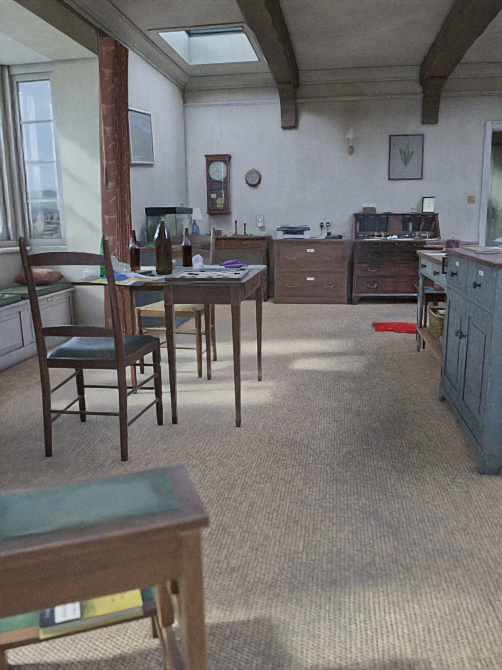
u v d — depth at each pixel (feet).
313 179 21.454
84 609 3.581
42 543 2.252
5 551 2.197
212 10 14.239
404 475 6.956
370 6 14.068
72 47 13.016
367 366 12.075
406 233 19.907
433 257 10.744
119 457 7.614
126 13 14.313
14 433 8.513
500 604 4.575
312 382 10.967
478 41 16.920
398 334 15.298
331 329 16.112
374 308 19.689
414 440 8.042
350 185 21.283
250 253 22.488
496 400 6.703
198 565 2.506
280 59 16.542
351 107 20.653
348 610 4.558
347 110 20.699
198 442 8.098
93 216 14.818
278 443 8.022
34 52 13.308
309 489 6.642
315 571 5.083
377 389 10.456
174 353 8.583
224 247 21.374
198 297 8.301
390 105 20.419
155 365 8.555
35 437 8.348
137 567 2.433
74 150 14.503
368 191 21.225
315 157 21.261
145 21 14.942
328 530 5.756
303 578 4.985
